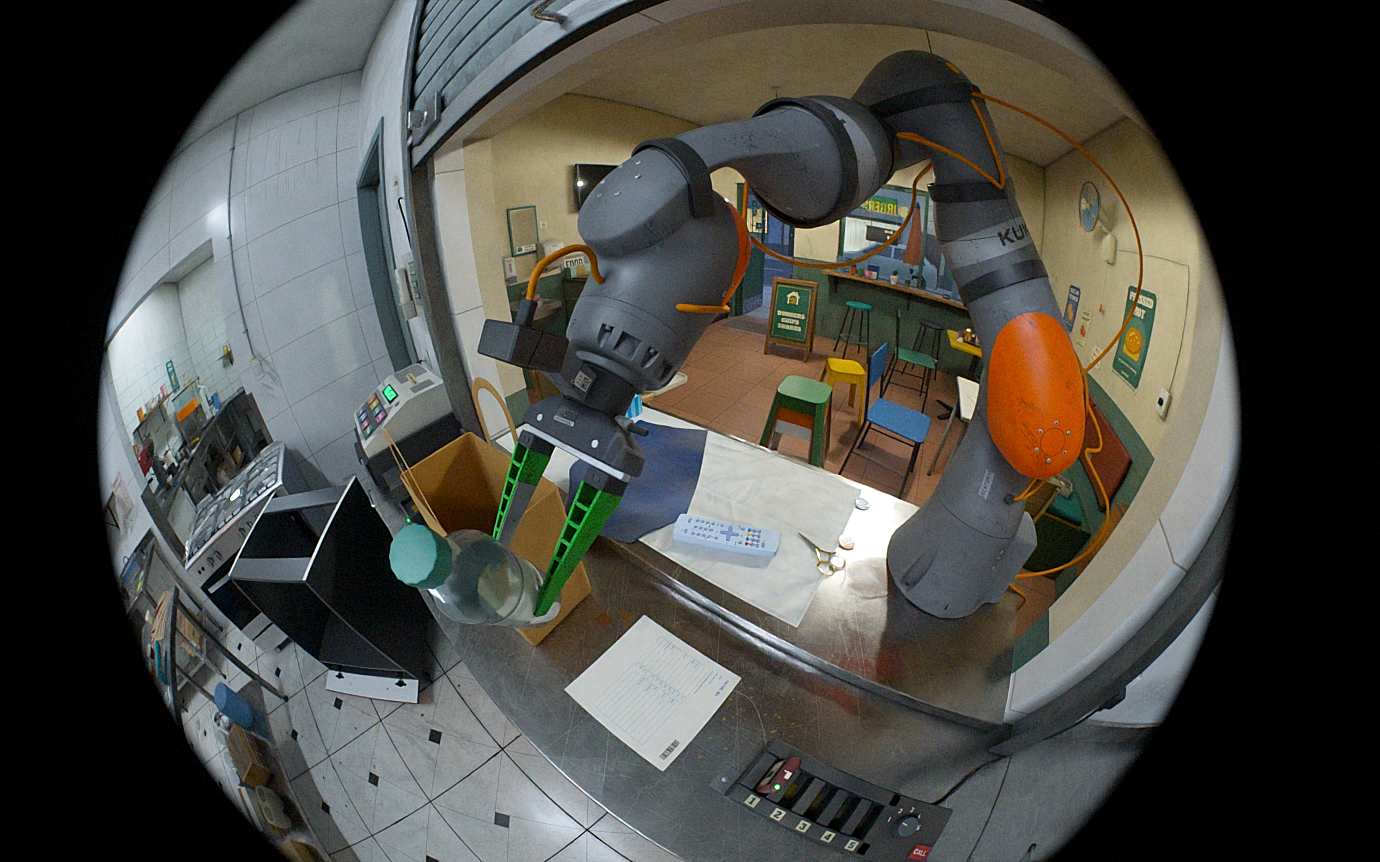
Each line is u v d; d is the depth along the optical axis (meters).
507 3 0.171
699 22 0.215
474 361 0.812
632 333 0.242
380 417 0.789
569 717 0.386
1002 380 0.281
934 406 2.899
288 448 1.318
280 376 1.182
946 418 2.688
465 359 0.802
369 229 1.325
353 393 1.650
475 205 0.646
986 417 0.346
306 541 1.025
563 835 0.612
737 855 0.205
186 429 1.102
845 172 0.223
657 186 0.203
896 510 0.648
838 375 2.476
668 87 2.365
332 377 1.497
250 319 0.897
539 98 0.420
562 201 2.850
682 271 0.242
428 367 1.127
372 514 1.053
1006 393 0.278
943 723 0.298
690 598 0.554
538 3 0.127
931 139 0.219
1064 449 0.222
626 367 0.258
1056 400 0.219
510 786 0.752
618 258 0.239
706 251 0.240
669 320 0.250
